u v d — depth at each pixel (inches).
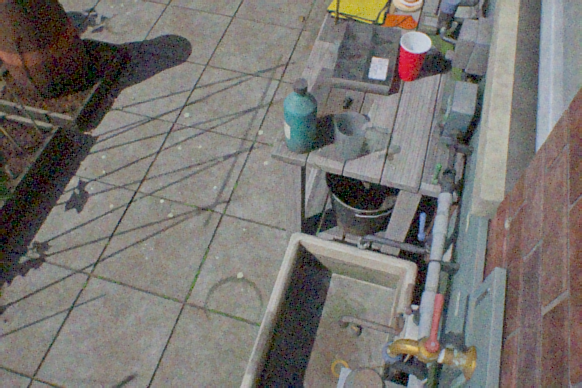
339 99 59.22
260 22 118.67
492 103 42.79
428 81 60.60
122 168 95.53
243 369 74.74
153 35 116.26
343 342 65.75
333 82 59.59
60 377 74.53
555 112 37.05
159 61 111.59
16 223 88.37
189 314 79.52
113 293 81.73
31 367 75.44
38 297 81.54
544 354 22.95
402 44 56.65
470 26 52.86
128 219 89.26
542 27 47.25
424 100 58.92
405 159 54.25
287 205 65.41
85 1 123.80
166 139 99.59
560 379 20.75
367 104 58.73
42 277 83.46
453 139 50.78
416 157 54.37
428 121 57.14
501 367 28.27
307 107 49.22
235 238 86.86
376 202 76.35
